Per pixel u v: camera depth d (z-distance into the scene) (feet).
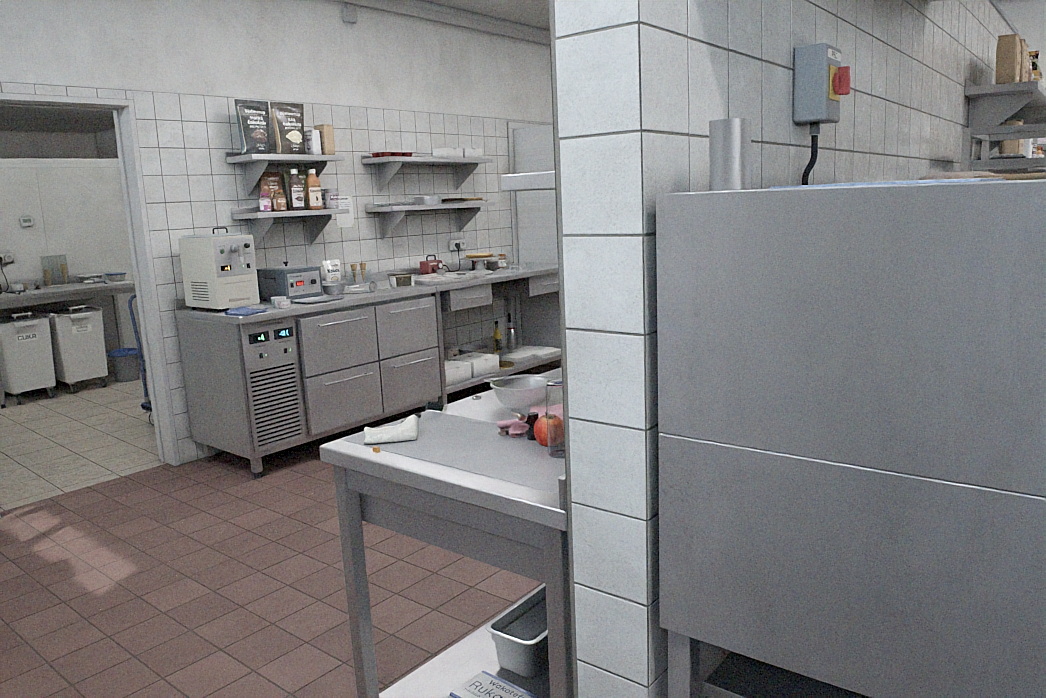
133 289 21.939
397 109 17.926
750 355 3.463
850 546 3.323
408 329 15.714
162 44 13.508
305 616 8.839
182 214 14.089
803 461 3.392
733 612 3.751
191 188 14.179
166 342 14.067
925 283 2.951
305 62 15.866
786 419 3.408
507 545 4.941
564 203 3.954
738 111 4.424
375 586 9.498
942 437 3.009
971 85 10.143
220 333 13.180
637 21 3.521
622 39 3.580
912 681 3.248
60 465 14.691
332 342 14.247
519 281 18.966
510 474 4.947
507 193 21.238
